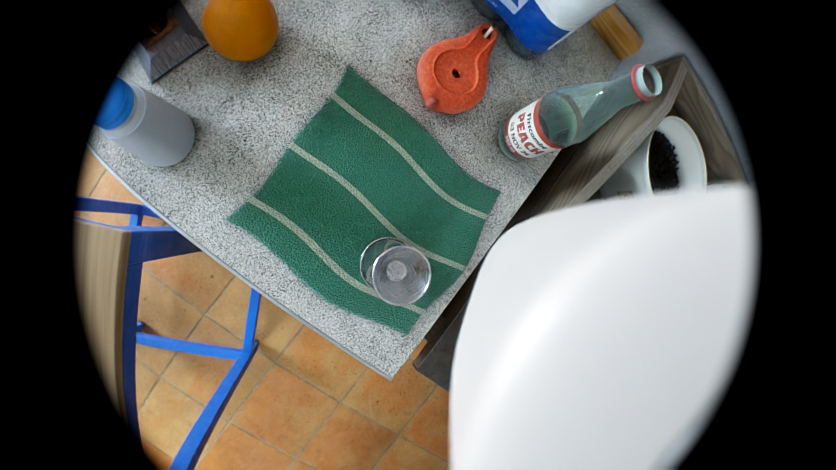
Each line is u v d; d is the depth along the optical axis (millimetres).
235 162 286
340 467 1232
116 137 188
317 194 308
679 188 450
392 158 328
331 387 1208
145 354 1001
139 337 883
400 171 331
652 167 436
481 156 360
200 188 278
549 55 383
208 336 1069
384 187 327
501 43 362
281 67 293
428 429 1339
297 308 310
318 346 1187
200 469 1063
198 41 260
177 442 1037
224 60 277
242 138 287
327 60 306
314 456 1199
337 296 317
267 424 1141
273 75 291
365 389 1249
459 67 317
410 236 338
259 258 297
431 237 345
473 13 349
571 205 374
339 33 307
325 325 319
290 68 296
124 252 248
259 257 297
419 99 336
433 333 466
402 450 1309
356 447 1249
